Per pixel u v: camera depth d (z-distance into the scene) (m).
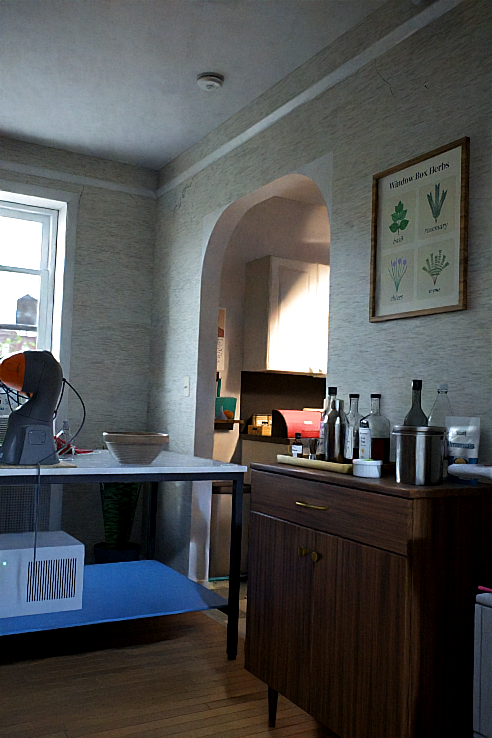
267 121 3.255
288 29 2.772
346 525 1.961
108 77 3.239
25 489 3.790
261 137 3.324
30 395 3.121
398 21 2.496
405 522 1.755
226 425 4.646
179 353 4.015
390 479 2.003
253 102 3.416
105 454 3.414
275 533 2.282
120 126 3.807
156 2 2.620
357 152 2.659
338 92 2.793
